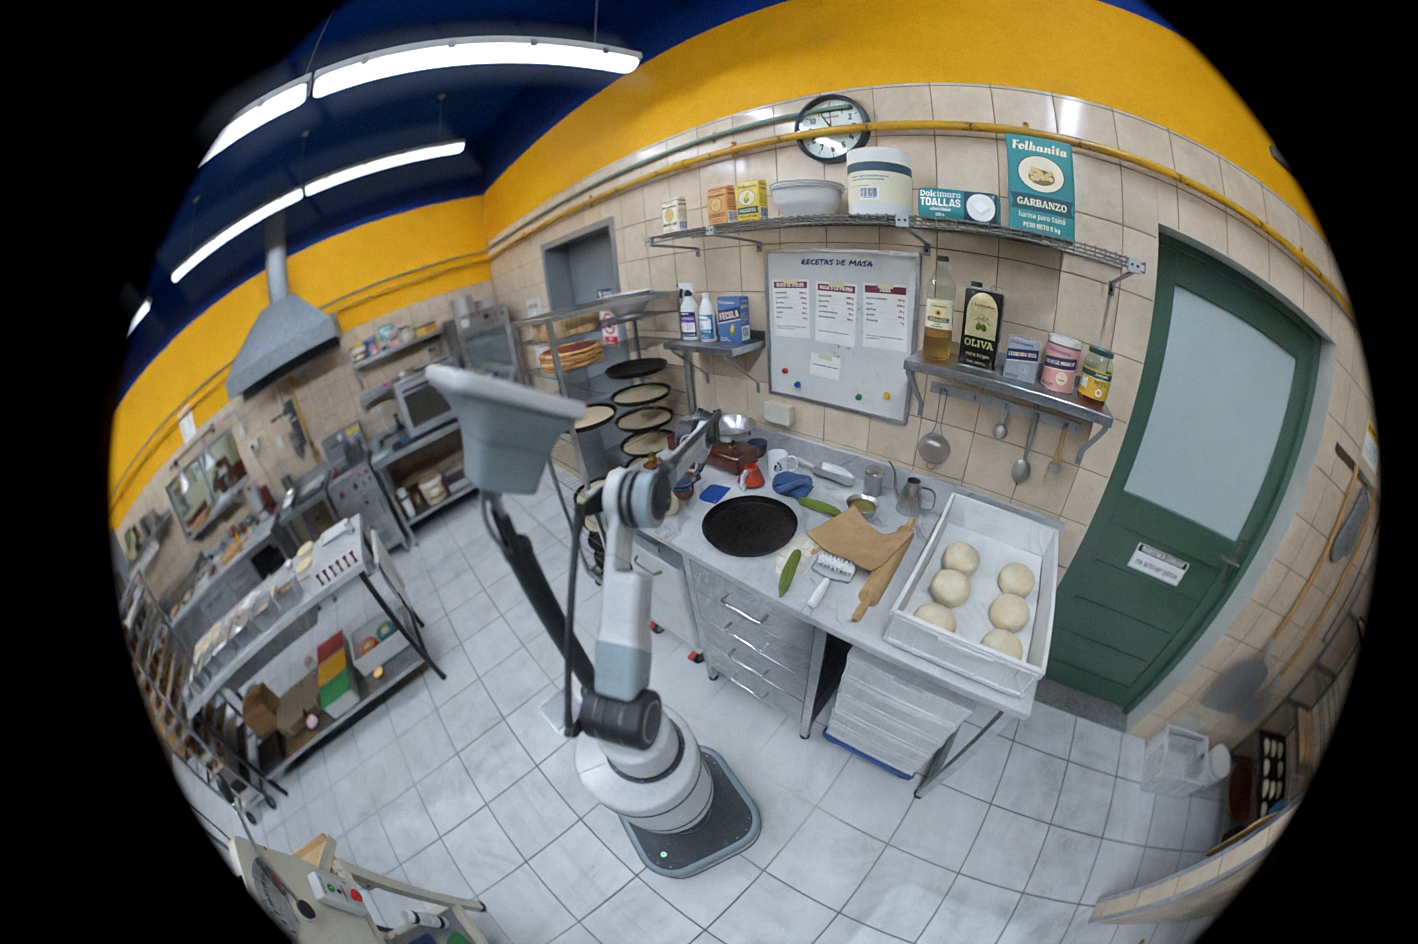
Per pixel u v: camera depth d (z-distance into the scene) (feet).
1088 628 4.161
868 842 3.457
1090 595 4.007
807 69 2.657
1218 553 2.321
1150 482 2.965
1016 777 3.711
